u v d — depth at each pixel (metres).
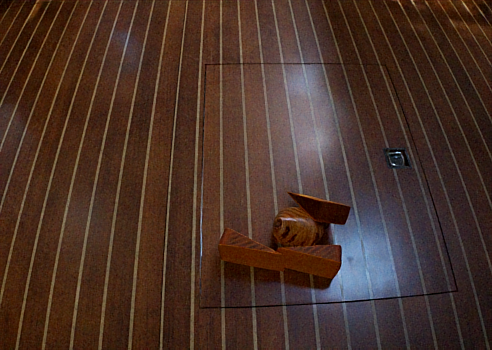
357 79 1.060
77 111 0.995
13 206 0.840
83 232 0.809
